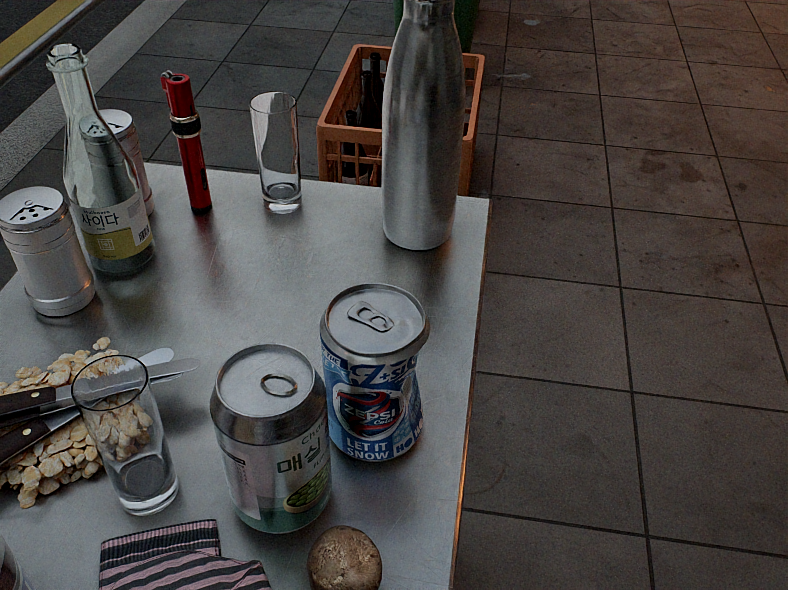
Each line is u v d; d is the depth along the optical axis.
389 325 0.463
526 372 1.413
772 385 1.401
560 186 1.886
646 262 1.666
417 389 0.528
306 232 0.712
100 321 0.616
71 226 0.588
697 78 2.358
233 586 0.444
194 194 0.717
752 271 1.650
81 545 0.467
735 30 2.649
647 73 2.378
